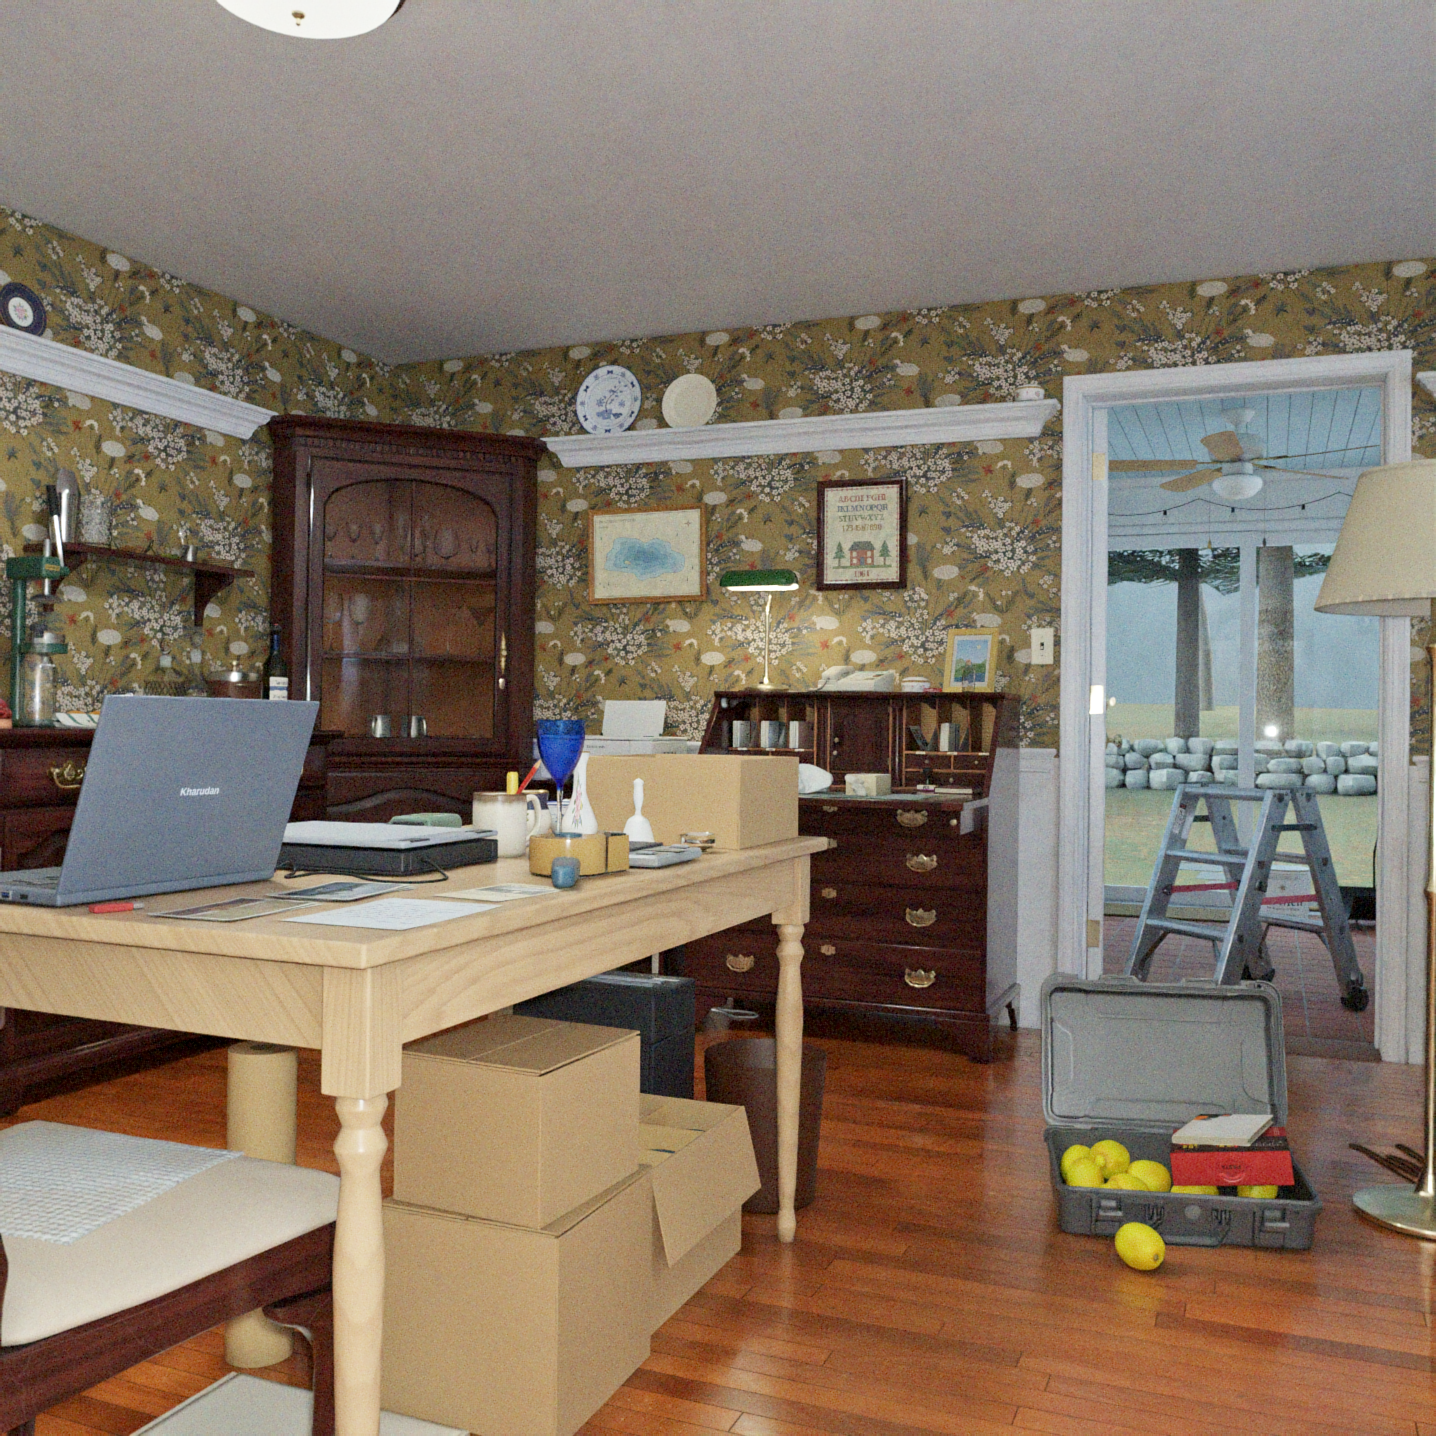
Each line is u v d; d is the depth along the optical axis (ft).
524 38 8.957
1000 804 13.100
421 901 5.036
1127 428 20.311
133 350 13.400
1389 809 12.806
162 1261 3.946
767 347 15.337
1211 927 14.885
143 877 5.020
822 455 15.066
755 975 13.384
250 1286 4.218
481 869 6.194
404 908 4.853
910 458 14.681
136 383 13.206
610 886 5.623
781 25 8.745
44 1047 10.659
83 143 10.667
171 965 4.589
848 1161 9.646
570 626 16.246
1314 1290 7.479
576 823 7.360
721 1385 6.328
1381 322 12.924
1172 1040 9.404
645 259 13.235
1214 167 10.837
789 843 7.811
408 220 12.273
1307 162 10.701
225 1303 4.132
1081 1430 5.951
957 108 9.887
